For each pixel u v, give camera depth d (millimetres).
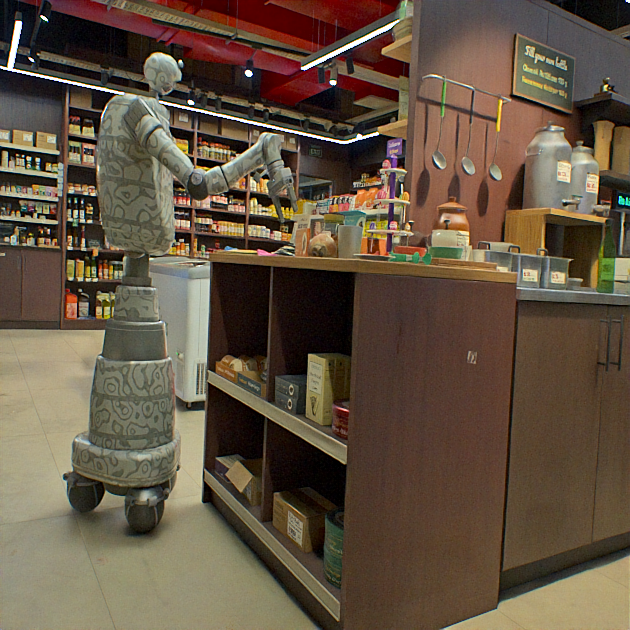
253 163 2107
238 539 2317
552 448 2081
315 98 10289
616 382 2268
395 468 1684
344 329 2275
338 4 5959
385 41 6497
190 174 2087
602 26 6834
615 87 3123
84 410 4036
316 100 10303
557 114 2883
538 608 1983
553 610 1977
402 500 1706
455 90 2515
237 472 2368
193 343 4151
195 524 2422
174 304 4411
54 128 8126
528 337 1973
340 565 1727
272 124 9028
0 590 1864
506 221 2693
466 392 1819
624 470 2338
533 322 1981
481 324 1834
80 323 8097
